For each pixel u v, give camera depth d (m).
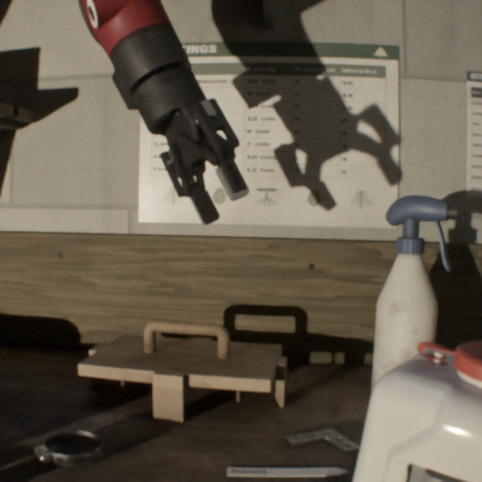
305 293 0.892
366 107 0.876
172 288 0.911
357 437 0.609
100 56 0.914
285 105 0.888
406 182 0.886
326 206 0.896
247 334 0.906
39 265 0.930
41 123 0.934
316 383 0.800
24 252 0.931
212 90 0.897
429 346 0.298
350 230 0.901
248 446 0.587
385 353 0.721
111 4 0.572
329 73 0.877
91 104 0.923
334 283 0.886
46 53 0.923
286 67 0.883
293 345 0.901
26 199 0.949
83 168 0.934
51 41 0.920
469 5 0.848
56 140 0.934
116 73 0.640
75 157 0.934
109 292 0.922
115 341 0.788
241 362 0.707
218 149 0.552
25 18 0.921
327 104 0.882
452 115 0.868
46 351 0.914
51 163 0.939
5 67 0.932
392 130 0.876
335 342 0.894
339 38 0.875
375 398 0.289
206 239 0.899
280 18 0.881
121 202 0.933
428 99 0.870
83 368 0.674
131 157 0.924
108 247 0.916
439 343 0.878
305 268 0.888
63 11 0.914
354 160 0.886
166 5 0.896
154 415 0.654
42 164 0.940
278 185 0.901
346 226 0.896
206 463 0.544
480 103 0.857
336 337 0.893
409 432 0.273
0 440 0.559
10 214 0.954
